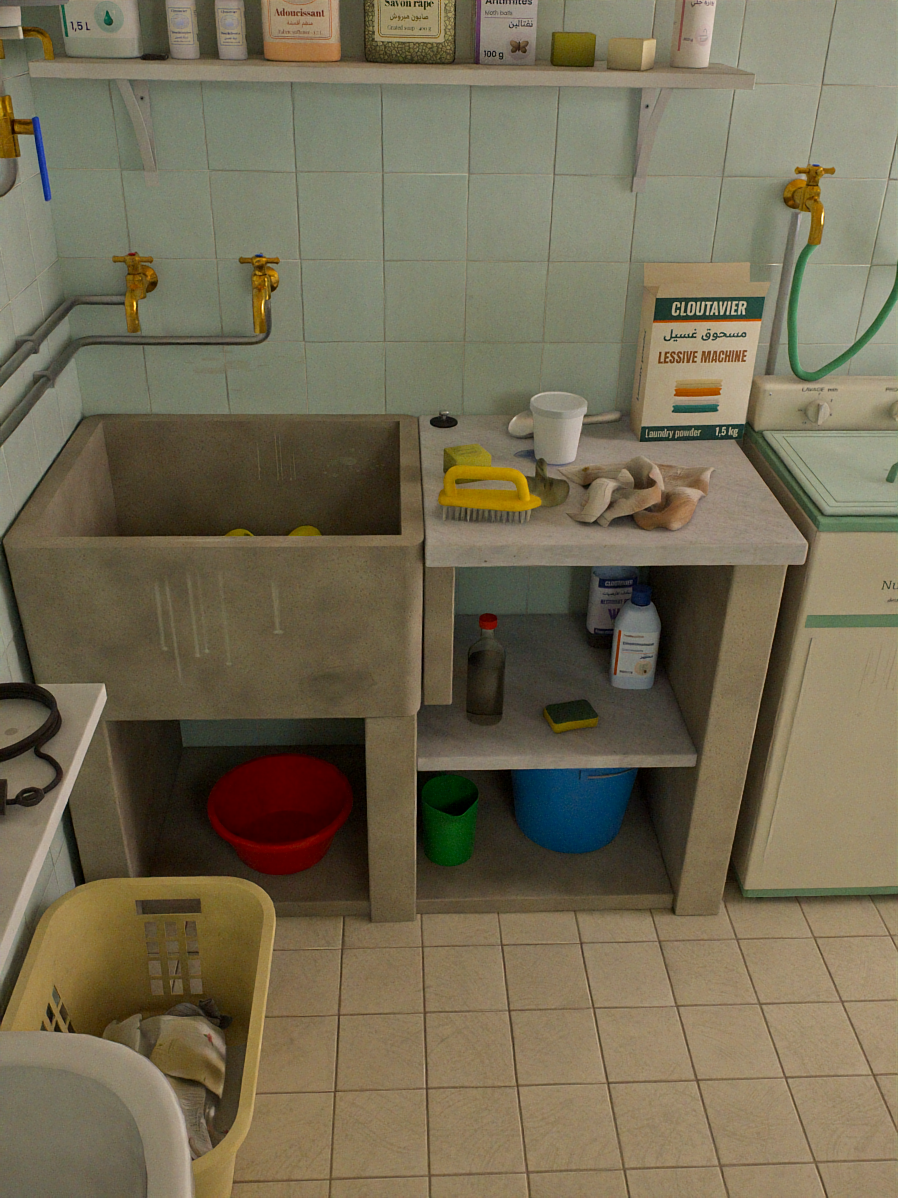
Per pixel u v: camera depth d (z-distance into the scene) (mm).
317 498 2196
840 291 2076
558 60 1731
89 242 1966
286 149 1903
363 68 1651
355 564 1684
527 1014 1955
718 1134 1761
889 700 1936
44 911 1869
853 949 2099
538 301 2058
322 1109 1786
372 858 2045
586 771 2092
